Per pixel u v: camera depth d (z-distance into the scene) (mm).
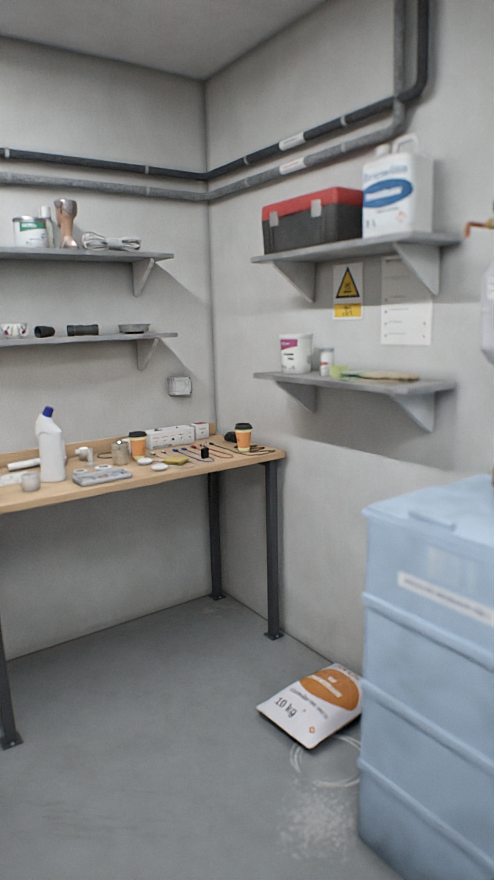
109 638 2717
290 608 2684
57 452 2099
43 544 2564
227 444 2678
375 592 1424
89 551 2699
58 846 1604
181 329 2802
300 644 2628
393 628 1390
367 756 1531
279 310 2451
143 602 2912
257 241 2508
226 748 1987
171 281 2732
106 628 2808
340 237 1834
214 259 2802
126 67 2447
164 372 2784
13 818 1701
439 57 1670
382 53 1833
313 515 2454
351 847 1583
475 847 1265
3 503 1868
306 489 2469
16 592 2524
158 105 2558
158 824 1678
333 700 2067
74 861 1556
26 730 2092
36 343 2203
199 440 2785
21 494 1964
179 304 2775
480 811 1242
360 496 2208
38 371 2437
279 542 2684
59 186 2330
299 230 1952
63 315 2462
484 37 1548
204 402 2942
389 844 1504
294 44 2151
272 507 2561
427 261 1744
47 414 2071
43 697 2283
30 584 2556
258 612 2916
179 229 2714
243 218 2566
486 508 1372
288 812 1710
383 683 1443
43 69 2257
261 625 2804
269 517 2575
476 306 1697
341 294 2137
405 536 1320
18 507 1883
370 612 1448
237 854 1572
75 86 2339
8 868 1534
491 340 1422
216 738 2037
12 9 1966
